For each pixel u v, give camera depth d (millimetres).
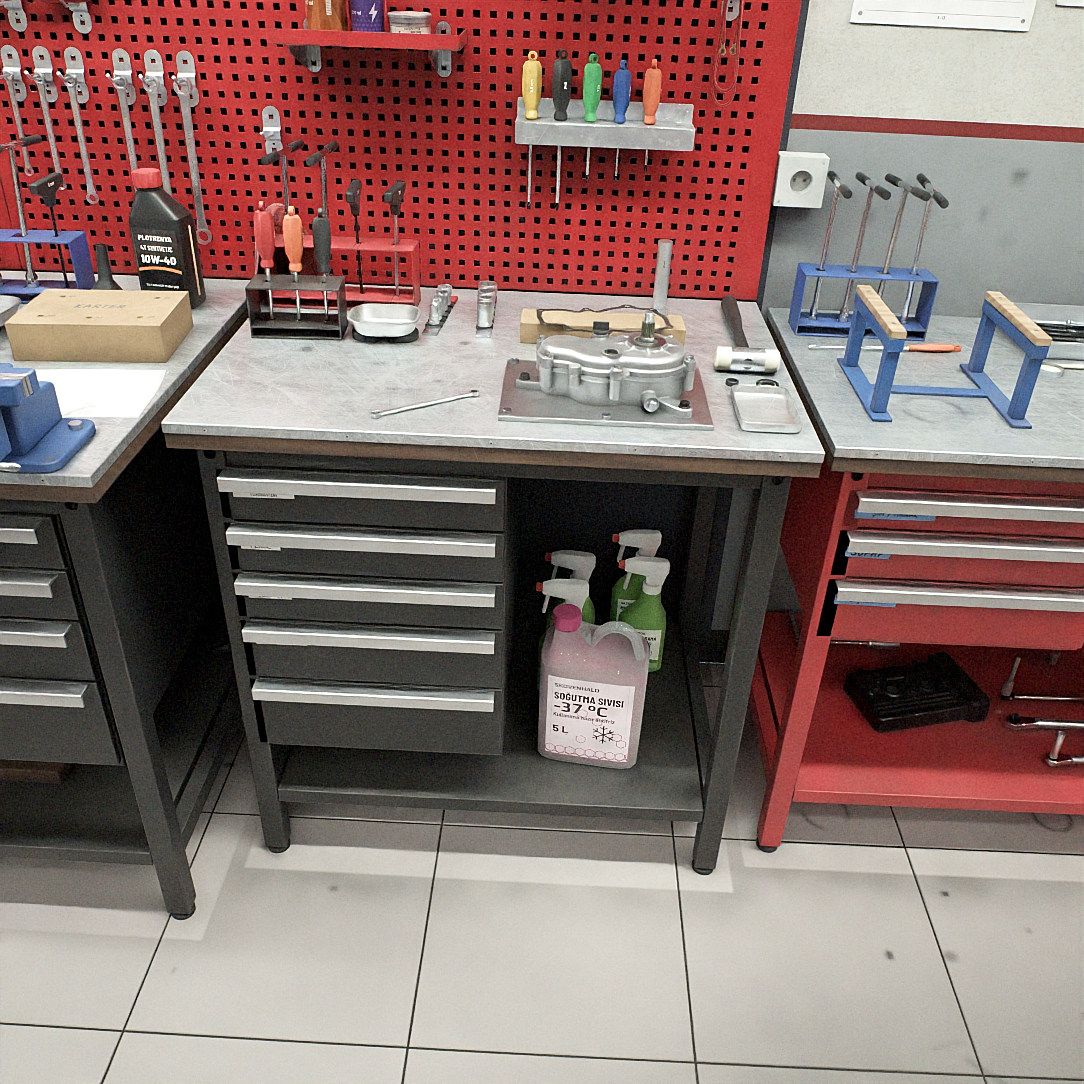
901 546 1465
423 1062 1506
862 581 1531
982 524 1470
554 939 1698
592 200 1751
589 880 1805
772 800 1797
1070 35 1613
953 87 1662
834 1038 1560
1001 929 1742
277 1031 1539
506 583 1540
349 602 1514
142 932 1680
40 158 1743
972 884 1823
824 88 1671
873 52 1638
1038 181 1739
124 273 1888
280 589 1473
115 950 1649
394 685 1602
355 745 1677
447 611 1517
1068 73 1644
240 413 1357
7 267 1853
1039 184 1741
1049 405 1525
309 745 1698
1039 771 1841
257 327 1585
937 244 1805
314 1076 1481
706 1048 1539
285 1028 1544
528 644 2114
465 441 1325
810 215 1785
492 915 1734
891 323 1419
